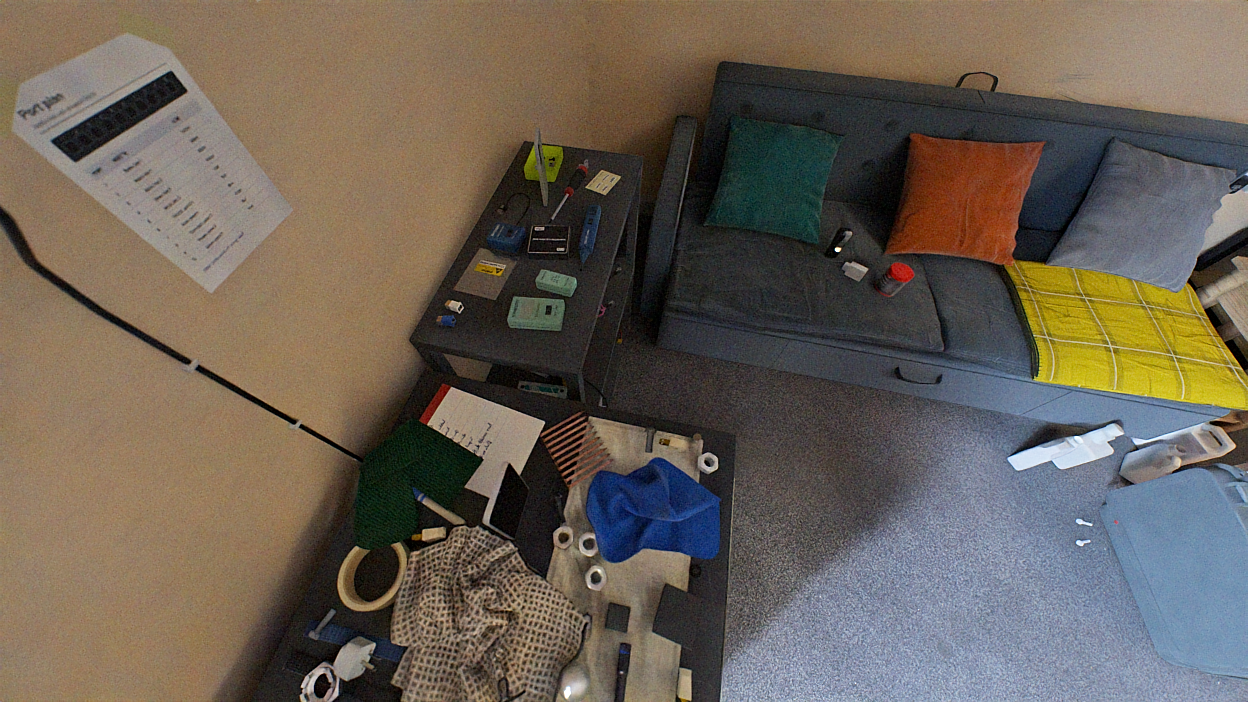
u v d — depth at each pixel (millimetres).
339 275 633
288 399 583
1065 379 1287
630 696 523
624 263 1459
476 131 948
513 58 1057
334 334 645
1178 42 1254
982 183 1398
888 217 1685
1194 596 1100
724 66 1499
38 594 357
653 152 1979
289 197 528
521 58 1102
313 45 519
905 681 1195
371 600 580
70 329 349
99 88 338
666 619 548
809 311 1405
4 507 328
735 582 1334
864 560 1368
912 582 1332
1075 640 1244
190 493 473
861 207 1711
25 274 318
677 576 596
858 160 1593
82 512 379
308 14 505
